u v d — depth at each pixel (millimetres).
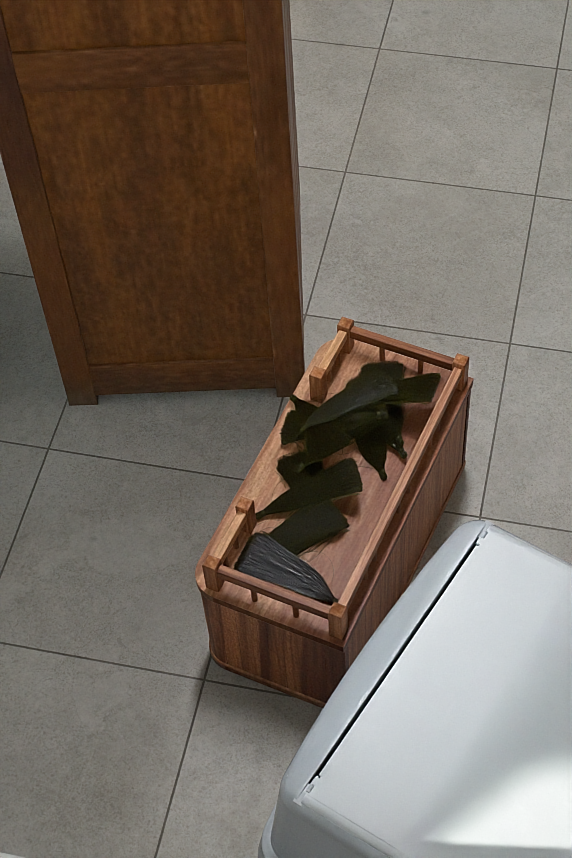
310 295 2427
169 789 1941
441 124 2649
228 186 1946
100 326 2171
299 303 2129
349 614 1844
